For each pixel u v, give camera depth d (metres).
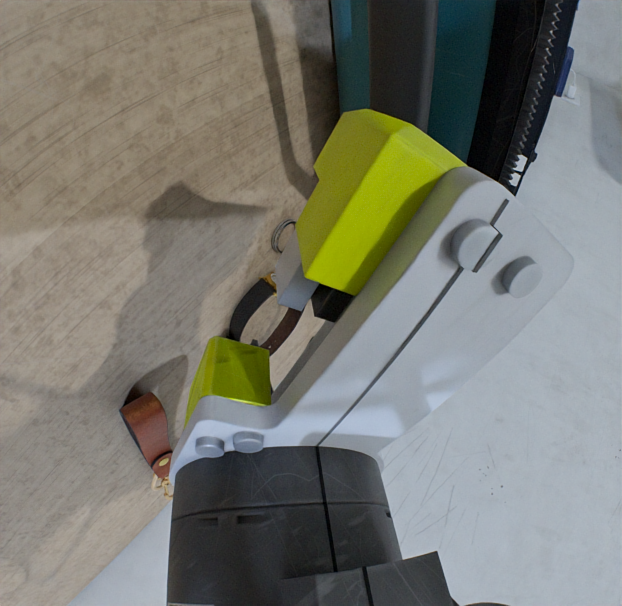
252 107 0.126
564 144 0.544
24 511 0.106
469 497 0.225
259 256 0.186
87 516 0.153
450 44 0.087
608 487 0.194
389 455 0.259
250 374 0.059
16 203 0.069
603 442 0.222
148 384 0.157
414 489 0.238
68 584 0.157
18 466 0.099
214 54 0.097
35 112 0.061
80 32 0.058
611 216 0.402
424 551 0.203
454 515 0.218
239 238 0.164
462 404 0.277
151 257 0.125
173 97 0.096
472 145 0.111
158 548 0.218
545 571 0.167
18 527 0.104
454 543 0.203
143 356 0.146
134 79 0.081
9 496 0.096
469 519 0.213
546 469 0.223
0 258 0.071
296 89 0.139
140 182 0.104
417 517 0.223
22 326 0.086
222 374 0.056
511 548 0.189
